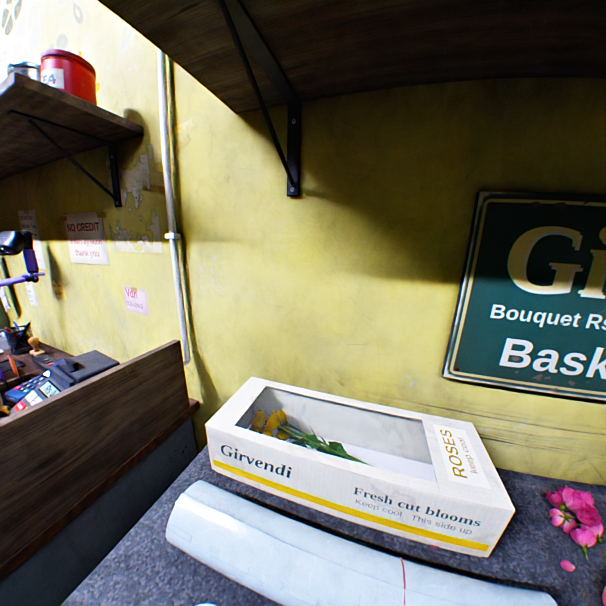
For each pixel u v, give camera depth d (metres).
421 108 0.304
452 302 0.351
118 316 0.641
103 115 0.382
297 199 0.392
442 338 0.368
